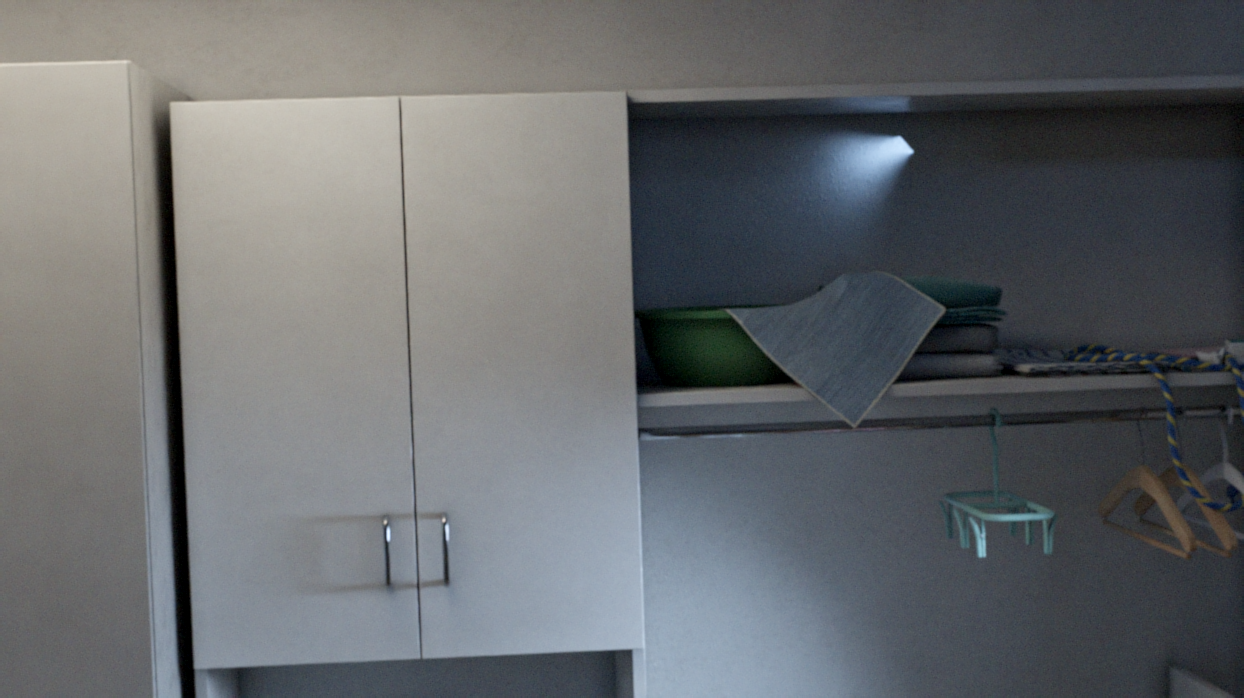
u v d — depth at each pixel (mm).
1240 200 3346
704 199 3274
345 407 2847
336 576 2857
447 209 2845
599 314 2870
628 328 2874
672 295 3277
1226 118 3338
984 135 3306
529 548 2878
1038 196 3318
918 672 3340
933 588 3335
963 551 3336
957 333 3006
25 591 2628
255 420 2837
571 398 2872
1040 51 3307
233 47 3201
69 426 2623
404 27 3221
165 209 2895
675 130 3264
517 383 2865
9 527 2623
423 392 2855
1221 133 3338
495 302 2857
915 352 3044
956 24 3293
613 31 3249
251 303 2829
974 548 3338
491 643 2880
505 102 2844
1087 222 3327
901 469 3321
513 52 3237
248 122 2817
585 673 3295
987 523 3338
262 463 2841
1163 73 3325
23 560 2626
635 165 3262
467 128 2842
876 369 2941
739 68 3268
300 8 3207
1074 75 3313
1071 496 3347
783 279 3290
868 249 3299
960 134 3303
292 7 3205
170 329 2902
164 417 2814
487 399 2862
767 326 2941
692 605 3304
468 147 2843
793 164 3283
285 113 2820
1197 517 3366
